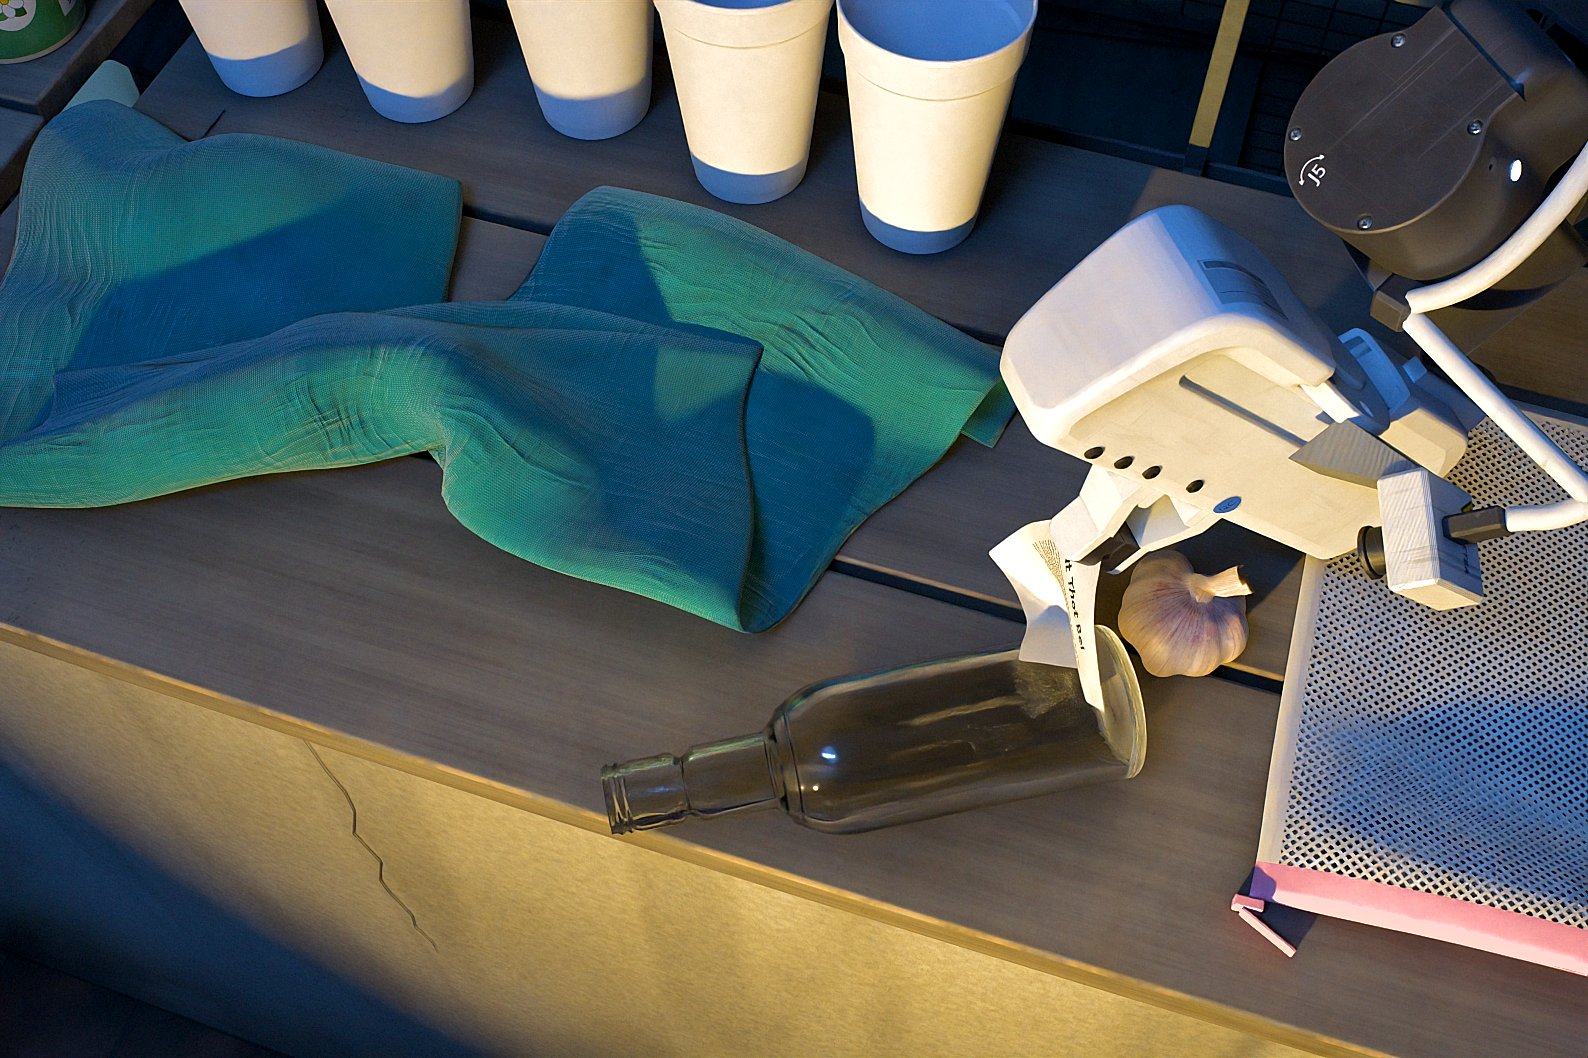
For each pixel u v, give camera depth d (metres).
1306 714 0.681
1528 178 0.429
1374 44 0.431
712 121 0.798
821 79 0.939
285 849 0.927
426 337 0.720
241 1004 1.412
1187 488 0.518
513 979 1.004
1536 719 0.682
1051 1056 0.785
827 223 0.844
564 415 0.735
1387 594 0.716
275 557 0.728
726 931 0.785
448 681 0.693
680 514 0.710
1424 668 0.696
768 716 0.684
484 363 0.724
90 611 0.712
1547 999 0.614
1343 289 0.819
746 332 0.784
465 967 1.020
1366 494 0.563
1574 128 0.423
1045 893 0.639
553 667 0.697
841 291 0.779
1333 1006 0.613
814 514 0.736
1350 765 0.669
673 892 0.761
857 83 0.746
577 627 0.708
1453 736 0.686
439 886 0.884
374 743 0.677
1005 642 0.703
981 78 0.718
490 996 1.064
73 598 0.716
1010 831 0.654
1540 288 0.470
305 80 0.905
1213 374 0.475
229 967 1.286
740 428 0.758
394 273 0.807
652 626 0.708
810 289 0.780
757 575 0.718
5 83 0.910
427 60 0.848
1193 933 0.630
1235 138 3.237
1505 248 0.432
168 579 0.722
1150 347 0.446
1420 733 0.678
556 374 0.768
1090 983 0.633
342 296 0.802
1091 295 0.463
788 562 0.722
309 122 0.889
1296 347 0.456
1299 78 3.361
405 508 0.743
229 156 0.810
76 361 0.782
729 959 0.821
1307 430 0.519
